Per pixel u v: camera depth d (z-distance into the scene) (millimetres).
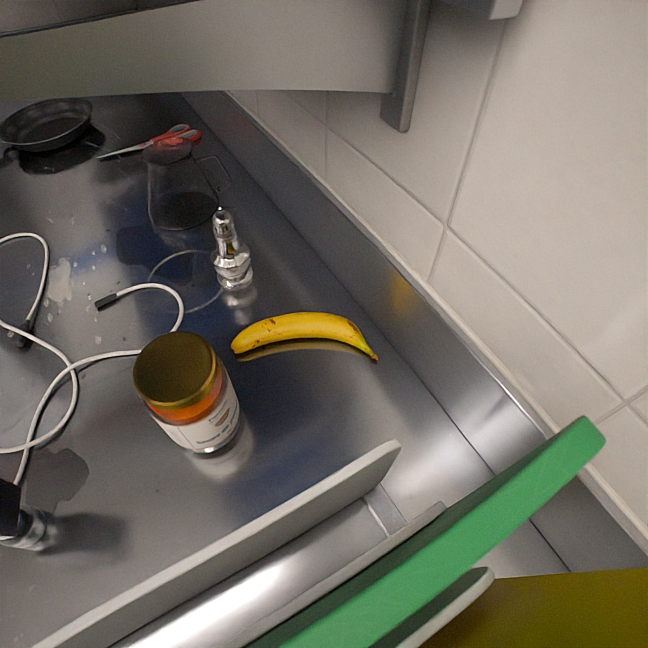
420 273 414
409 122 322
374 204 432
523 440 350
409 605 117
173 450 430
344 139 424
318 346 511
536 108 222
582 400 288
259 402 466
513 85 228
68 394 463
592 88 189
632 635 123
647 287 209
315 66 256
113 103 893
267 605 346
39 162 751
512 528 131
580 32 182
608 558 305
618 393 255
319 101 431
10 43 164
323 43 246
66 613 334
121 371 484
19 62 170
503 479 165
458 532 130
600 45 177
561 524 346
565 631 152
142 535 377
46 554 361
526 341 319
